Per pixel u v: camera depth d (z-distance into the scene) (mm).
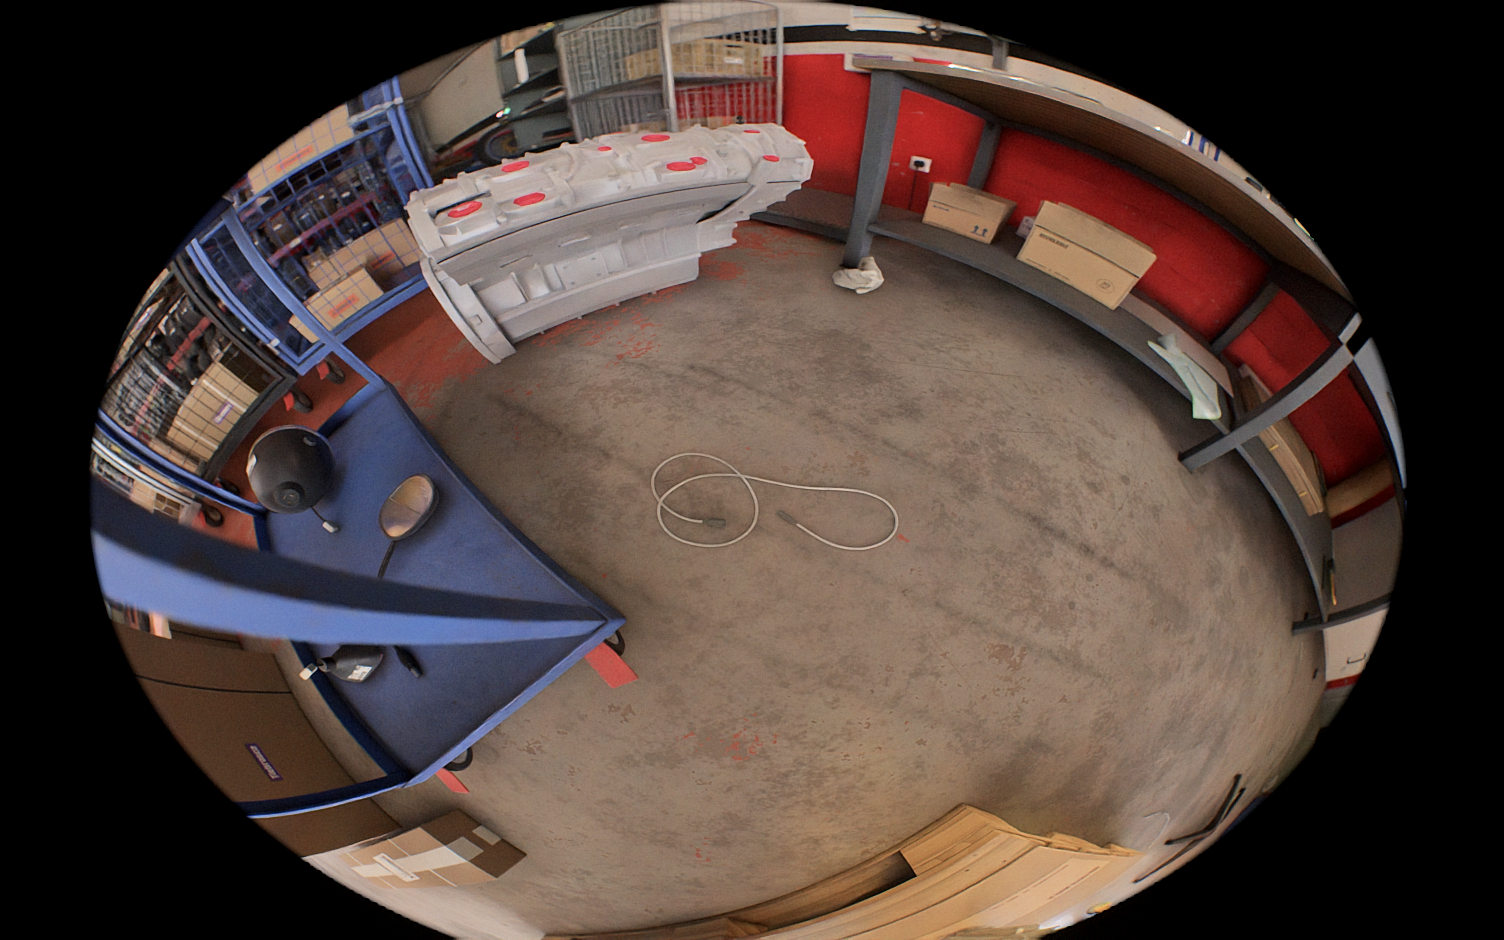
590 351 760
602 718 441
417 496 412
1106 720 383
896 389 697
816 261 947
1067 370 750
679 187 386
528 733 420
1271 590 425
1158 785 238
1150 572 511
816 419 663
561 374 730
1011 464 621
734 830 344
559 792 368
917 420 663
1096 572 521
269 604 53
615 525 578
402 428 511
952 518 576
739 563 550
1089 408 692
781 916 187
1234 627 410
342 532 423
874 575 539
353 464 482
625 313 823
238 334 324
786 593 530
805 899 223
